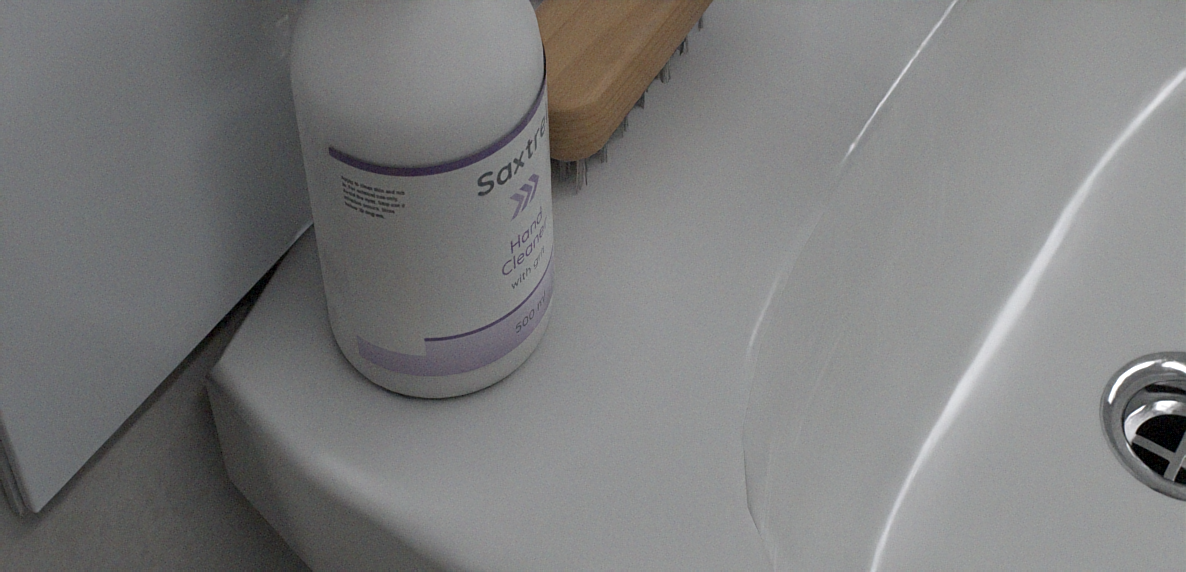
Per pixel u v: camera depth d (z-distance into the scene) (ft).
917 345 2.090
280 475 1.612
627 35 1.725
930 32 1.899
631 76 1.718
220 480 1.808
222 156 1.556
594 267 1.697
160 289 1.550
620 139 1.801
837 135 1.802
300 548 1.673
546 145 1.505
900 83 1.858
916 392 2.080
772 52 1.876
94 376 1.516
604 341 1.641
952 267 2.138
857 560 1.950
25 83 1.318
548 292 1.605
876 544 1.970
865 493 1.995
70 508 1.611
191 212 1.547
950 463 2.050
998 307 2.176
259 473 1.658
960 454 2.059
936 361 2.109
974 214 2.164
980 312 2.163
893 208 1.948
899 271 2.019
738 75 1.856
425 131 1.386
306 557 1.672
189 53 1.467
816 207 1.750
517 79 1.414
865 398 2.010
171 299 1.569
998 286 2.189
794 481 1.859
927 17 1.910
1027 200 2.252
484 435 1.578
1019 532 2.006
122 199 1.462
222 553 1.863
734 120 1.815
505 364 1.591
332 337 1.650
